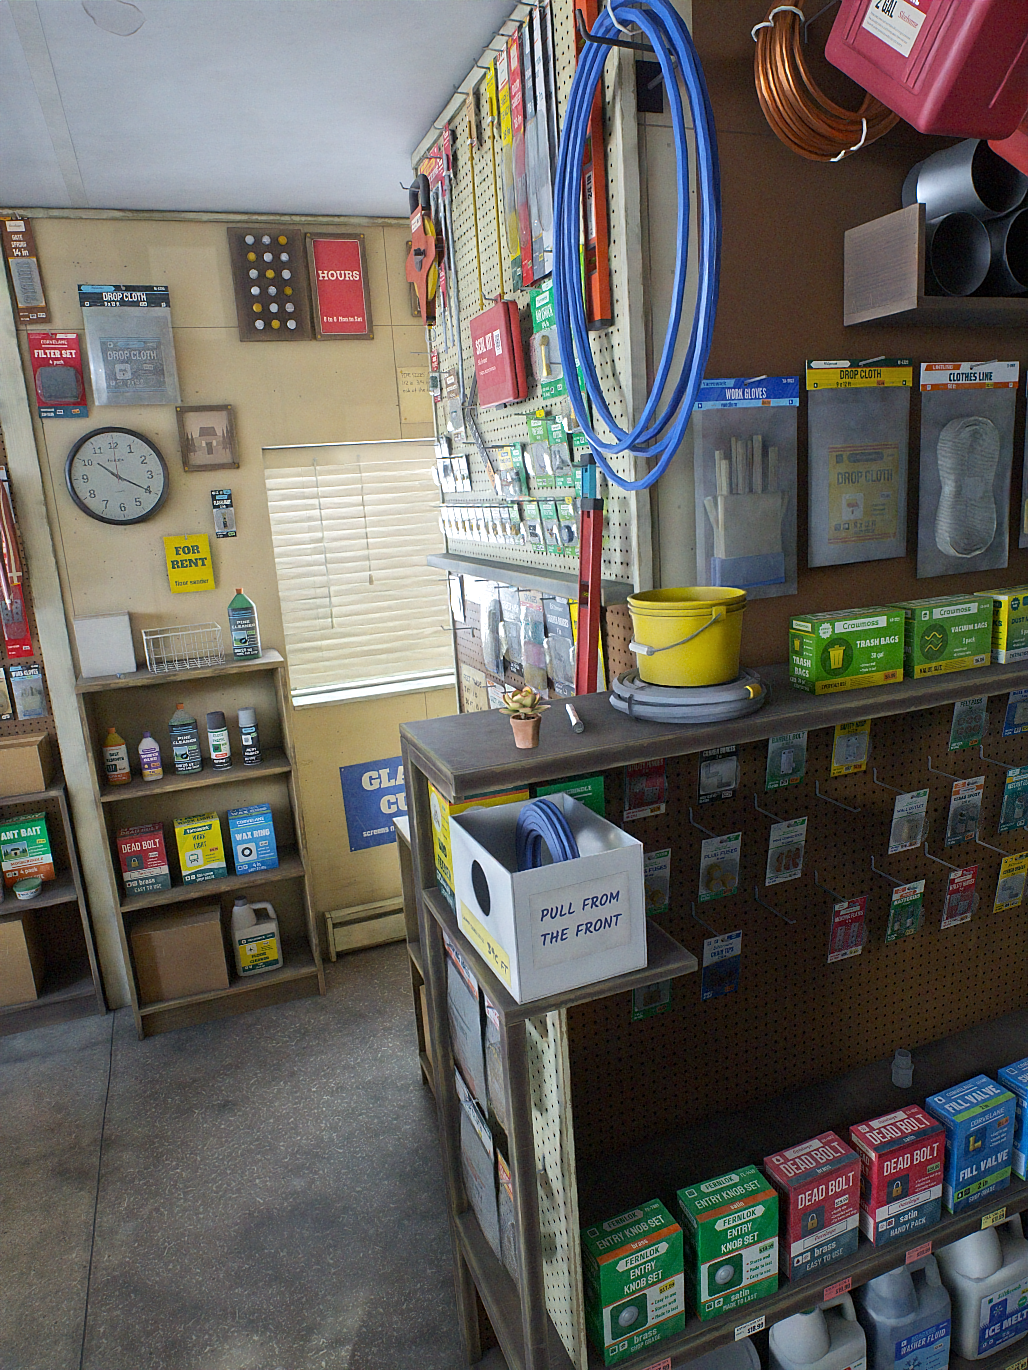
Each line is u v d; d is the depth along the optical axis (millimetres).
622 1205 1736
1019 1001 2247
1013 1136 1730
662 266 1615
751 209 1656
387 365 3338
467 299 2390
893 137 1734
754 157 1639
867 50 1309
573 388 1652
